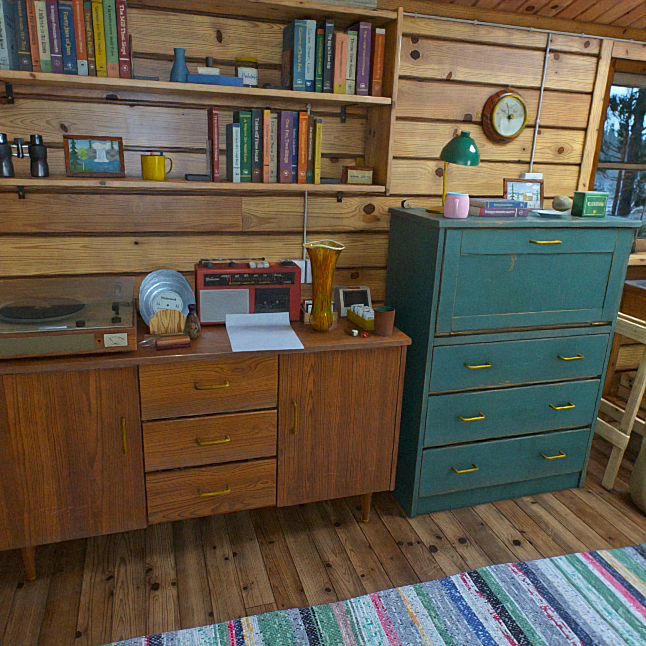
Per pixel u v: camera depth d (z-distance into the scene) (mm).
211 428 1717
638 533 2078
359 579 1805
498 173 2247
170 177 1877
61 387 1544
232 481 1794
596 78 2244
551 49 2164
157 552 1882
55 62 1523
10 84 1648
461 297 1888
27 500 1608
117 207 1854
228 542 1942
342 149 2025
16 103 1683
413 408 2037
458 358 1959
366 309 1945
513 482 2233
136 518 1730
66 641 1535
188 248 1963
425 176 2155
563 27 2137
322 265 1771
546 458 2188
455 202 1808
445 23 2005
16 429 1540
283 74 1814
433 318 1879
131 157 1823
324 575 1811
